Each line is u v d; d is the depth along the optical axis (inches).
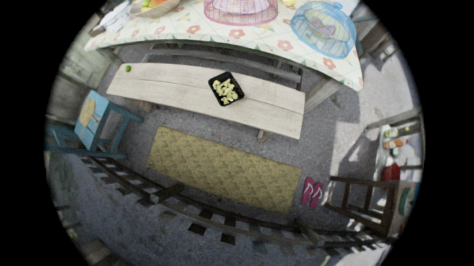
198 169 41.77
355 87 13.76
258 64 37.52
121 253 36.19
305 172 41.00
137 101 37.05
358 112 43.85
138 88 27.45
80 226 37.20
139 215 39.50
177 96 26.67
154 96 26.87
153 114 45.06
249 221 33.77
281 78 46.17
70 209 38.57
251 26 14.32
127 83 27.92
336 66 13.30
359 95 45.10
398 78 47.91
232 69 47.03
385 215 14.99
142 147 43.30
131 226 38.69
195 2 16.00
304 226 31.77
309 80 46.03
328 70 13.77
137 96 27.09
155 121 44.62
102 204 39.86
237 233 25.04
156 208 39.99
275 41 13.82
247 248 37.51
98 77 47.23
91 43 16.61
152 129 44.20
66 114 38.32
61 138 17.99
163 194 28.11
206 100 26.34
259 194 40.27
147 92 27.13
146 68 28.33
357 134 42.45
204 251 37.48
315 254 21.01
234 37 14.13
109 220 38.77
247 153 42.24
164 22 15.20
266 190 40.40
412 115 19.00
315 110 44.11
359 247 22.01
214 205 40.09
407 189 12.28
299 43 13.79
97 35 16.77
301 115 25.54
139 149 43.21
